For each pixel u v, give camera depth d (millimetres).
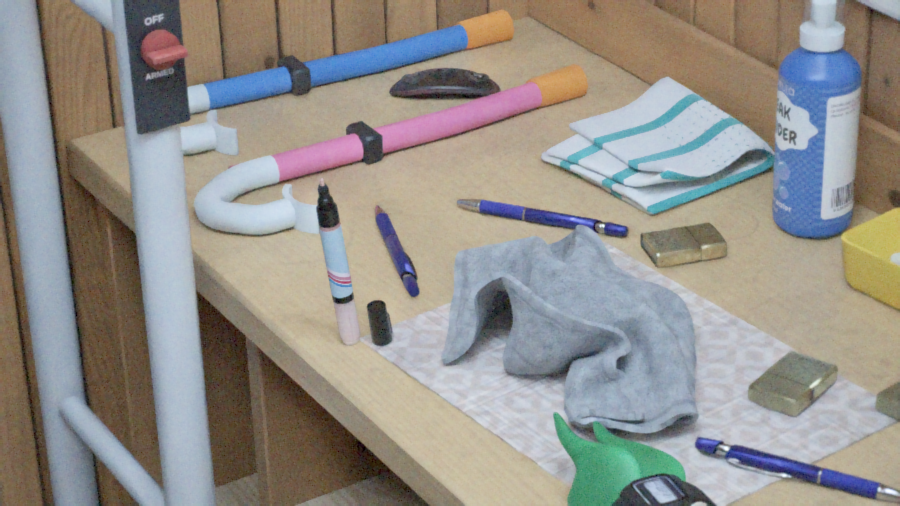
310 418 1732
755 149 1761
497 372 1519
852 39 1703
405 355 1542
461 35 1997
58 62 1841
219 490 2066
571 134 1851
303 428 1732
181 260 1562
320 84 1947
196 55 1909
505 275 1486
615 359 1455
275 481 1738
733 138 1764
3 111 1748
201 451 1640
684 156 1759
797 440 1435
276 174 1773
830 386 1491
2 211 1856
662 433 1447
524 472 1416
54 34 1829
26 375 1955
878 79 1689
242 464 2079
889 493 1372
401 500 1758
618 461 1350
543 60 1987
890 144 1673
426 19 2024
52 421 1880
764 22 1793
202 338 1997
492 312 1550
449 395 1495
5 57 1720
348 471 1775
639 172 1747
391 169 1803
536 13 2061
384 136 1814
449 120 1839
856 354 1531
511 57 1995
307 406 1725
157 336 1588
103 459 1801
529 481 1407
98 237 1930
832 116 1623
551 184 1771
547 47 2012
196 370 1609
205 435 1638
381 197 1760
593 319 1483
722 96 1843
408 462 1450
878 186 1699
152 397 1993
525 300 1476
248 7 1918
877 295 1588
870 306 1588
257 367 1689
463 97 1922
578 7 1996
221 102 1907
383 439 1474
